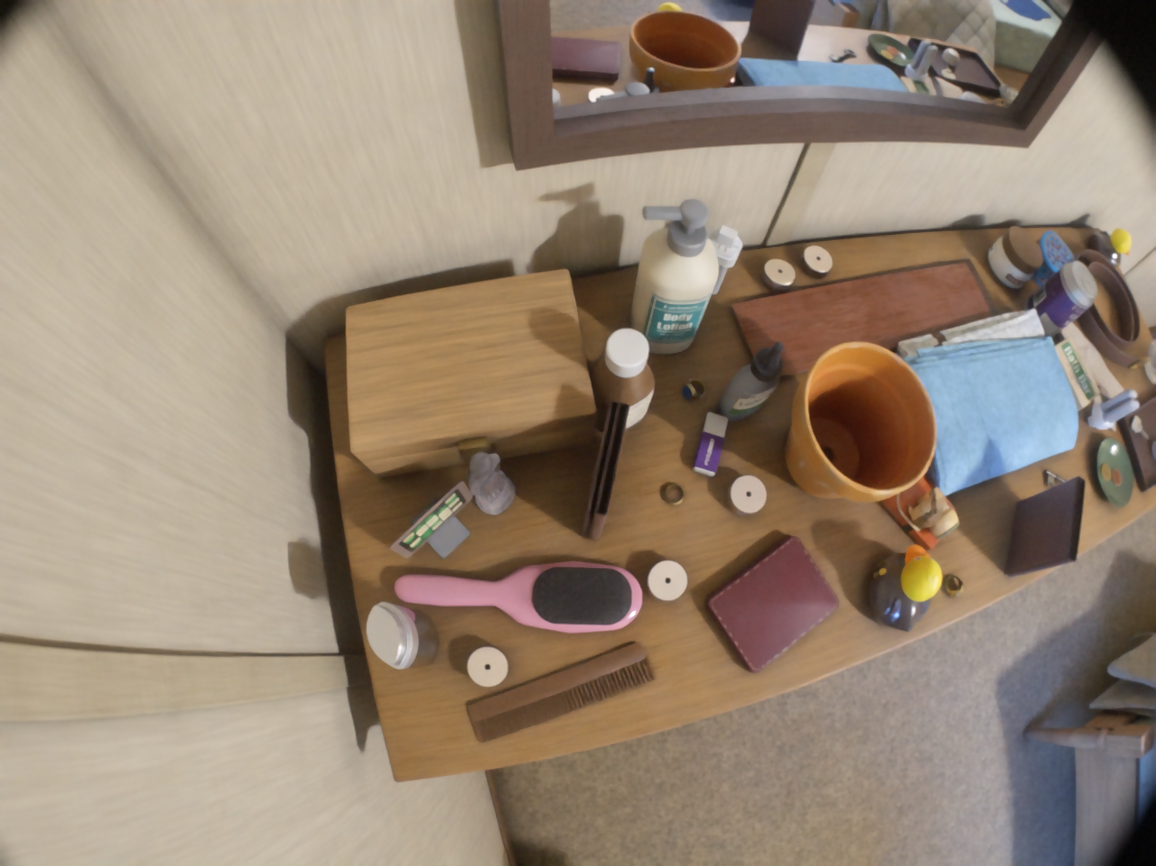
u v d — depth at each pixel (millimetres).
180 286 417
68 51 238
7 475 203
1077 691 1263
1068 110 455
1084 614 1328
